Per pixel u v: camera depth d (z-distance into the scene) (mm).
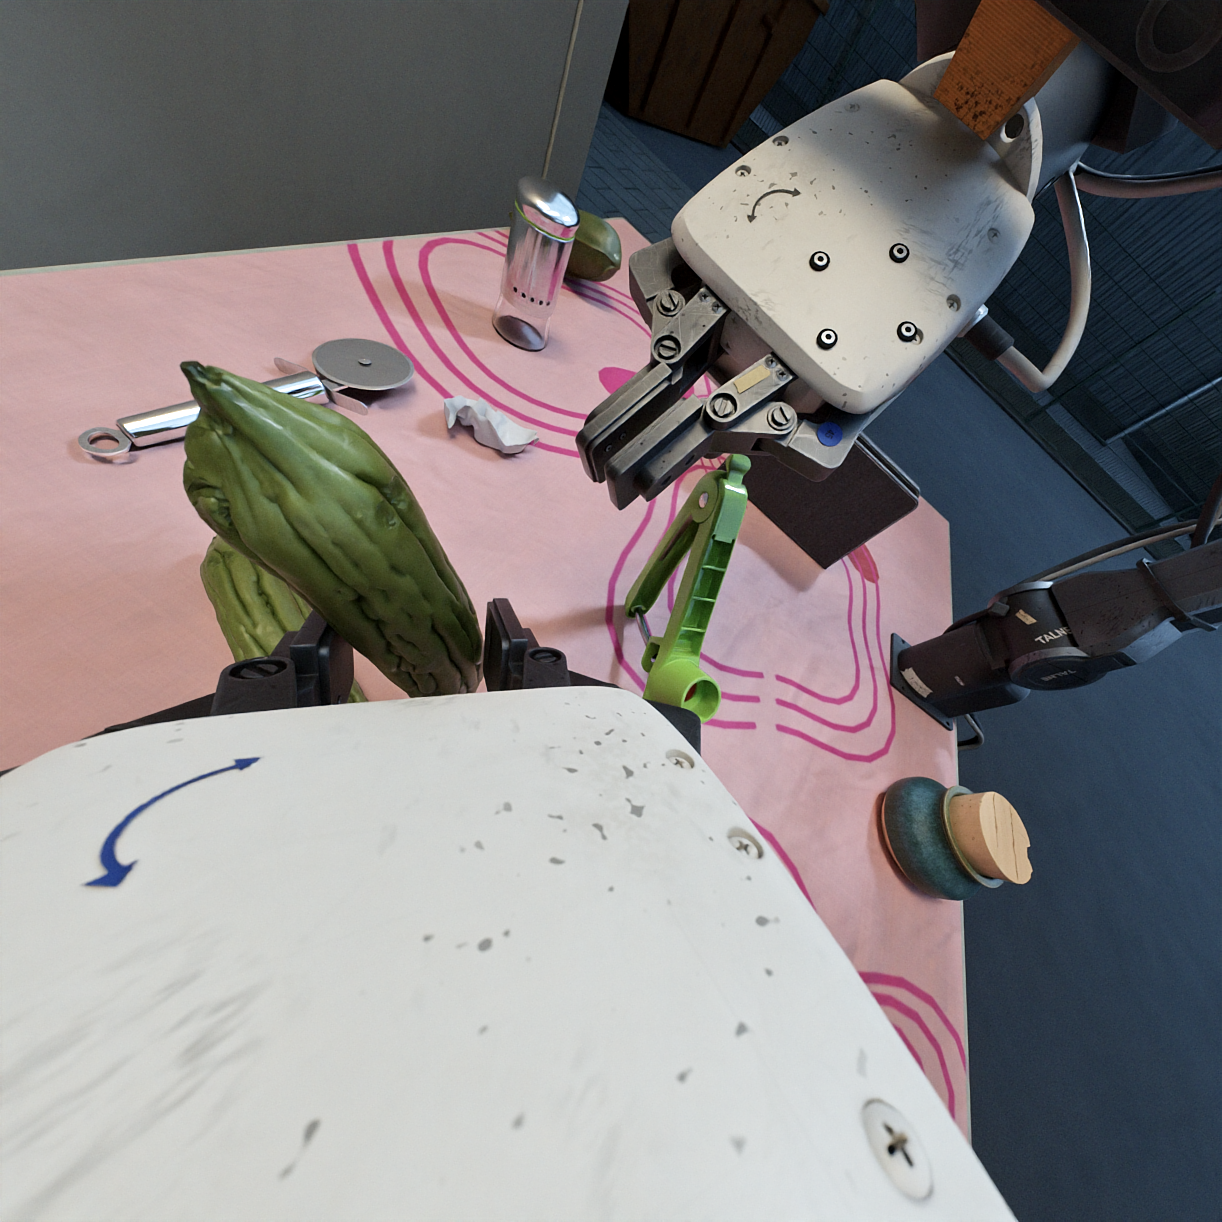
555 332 457
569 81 1011
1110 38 101
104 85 506
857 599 496
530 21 854
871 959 291
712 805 64
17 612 179
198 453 63
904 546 625
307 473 69
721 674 346
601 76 1077
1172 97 101
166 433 227
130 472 220
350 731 65
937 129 138
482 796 55
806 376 137
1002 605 391
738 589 404
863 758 379
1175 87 99
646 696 256
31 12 442
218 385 58
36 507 196
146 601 199
